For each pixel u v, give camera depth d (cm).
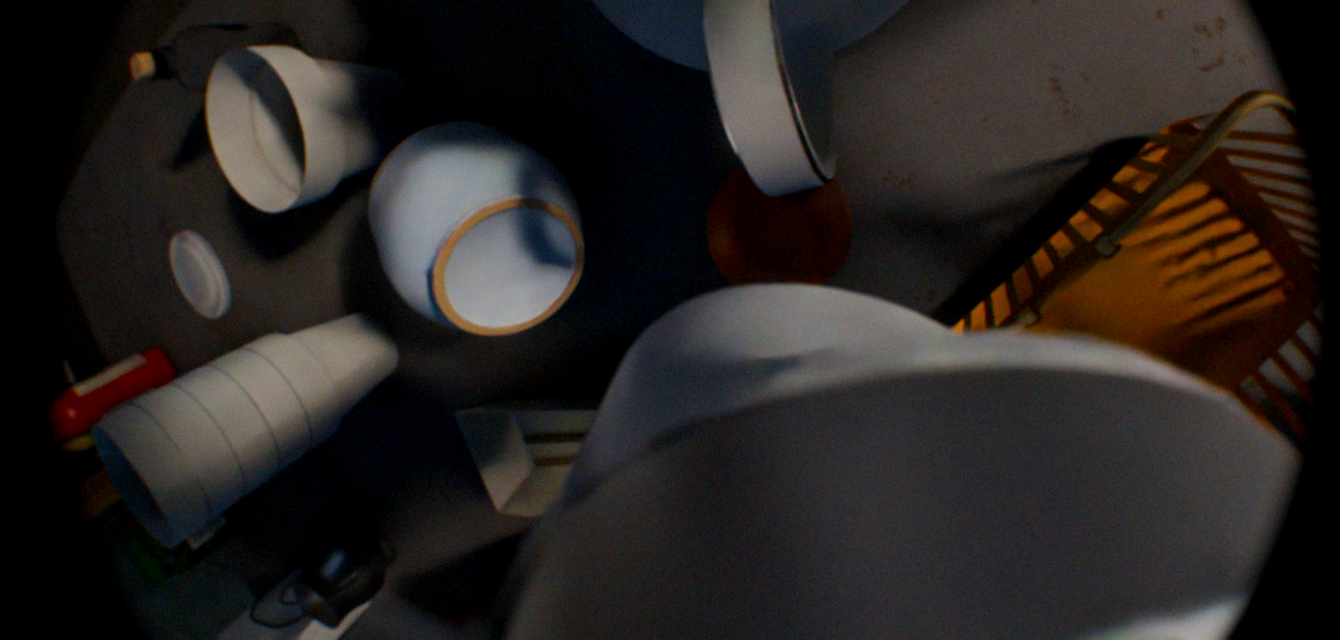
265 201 27.5
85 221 55.1
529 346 35.9
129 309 57.3
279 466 33.9
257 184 28.0
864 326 6.6
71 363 294.9
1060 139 21.5
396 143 30.7
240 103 27.2
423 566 52.3
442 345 38.8
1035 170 22.3
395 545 52.8
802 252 22.0
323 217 38.3
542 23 27.2
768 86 11.4
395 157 24.8
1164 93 19.4
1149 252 21.5
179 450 25.7
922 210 24.5
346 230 37.9
